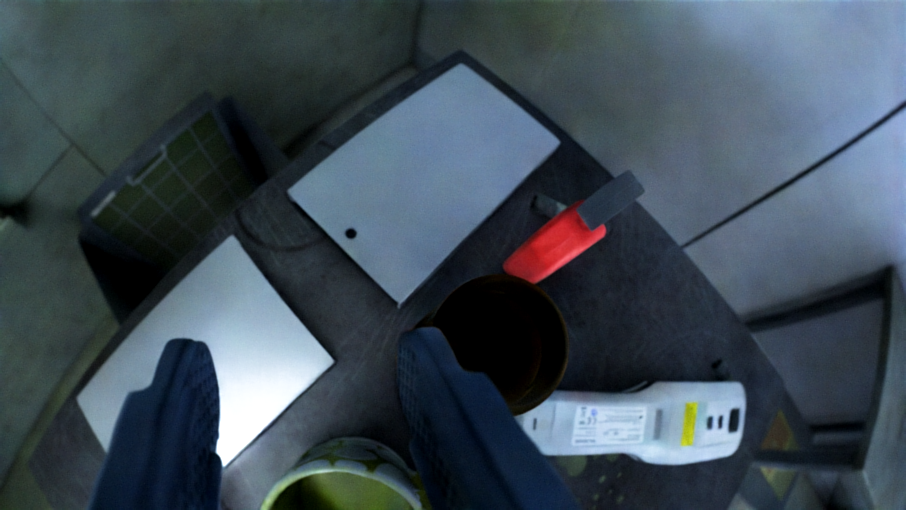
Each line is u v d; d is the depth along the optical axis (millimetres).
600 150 1119
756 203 738
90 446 185
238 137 866
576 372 288
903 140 373
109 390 193
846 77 422
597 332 302
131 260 785
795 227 747
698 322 326
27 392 622
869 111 417
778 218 778
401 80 1384
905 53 270
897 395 404
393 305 277
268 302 242
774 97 596
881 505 320
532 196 326
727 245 977
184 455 53
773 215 787
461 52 364
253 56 785
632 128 972
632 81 862
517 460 64
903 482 354
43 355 660
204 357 83
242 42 719
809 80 501
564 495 56
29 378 619
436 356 93
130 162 576
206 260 240
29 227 464
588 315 304
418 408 94
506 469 61
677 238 1123
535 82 1101
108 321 906
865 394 758
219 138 754
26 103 320
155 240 778
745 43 567
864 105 420
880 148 435
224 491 209
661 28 694
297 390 229
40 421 706
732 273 1026
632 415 238
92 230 556
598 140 1096
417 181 289
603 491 262
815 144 577
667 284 330
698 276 341
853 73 403
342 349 260
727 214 911
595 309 307
